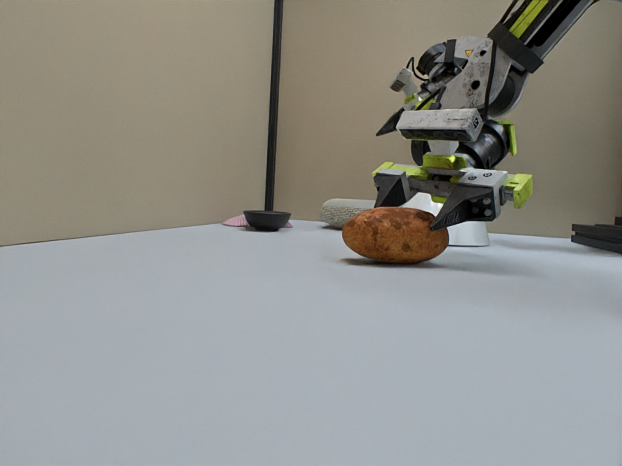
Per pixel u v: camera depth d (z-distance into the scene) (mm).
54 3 409
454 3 953
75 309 194
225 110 804
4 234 373
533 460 96
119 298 217
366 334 181
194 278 278
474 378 140
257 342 163
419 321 205
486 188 370
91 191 473
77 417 104
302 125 1054
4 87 364
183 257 364
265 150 1046
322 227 840
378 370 143
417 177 457
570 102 900
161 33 585
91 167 471
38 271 273
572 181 904
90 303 205
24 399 111
